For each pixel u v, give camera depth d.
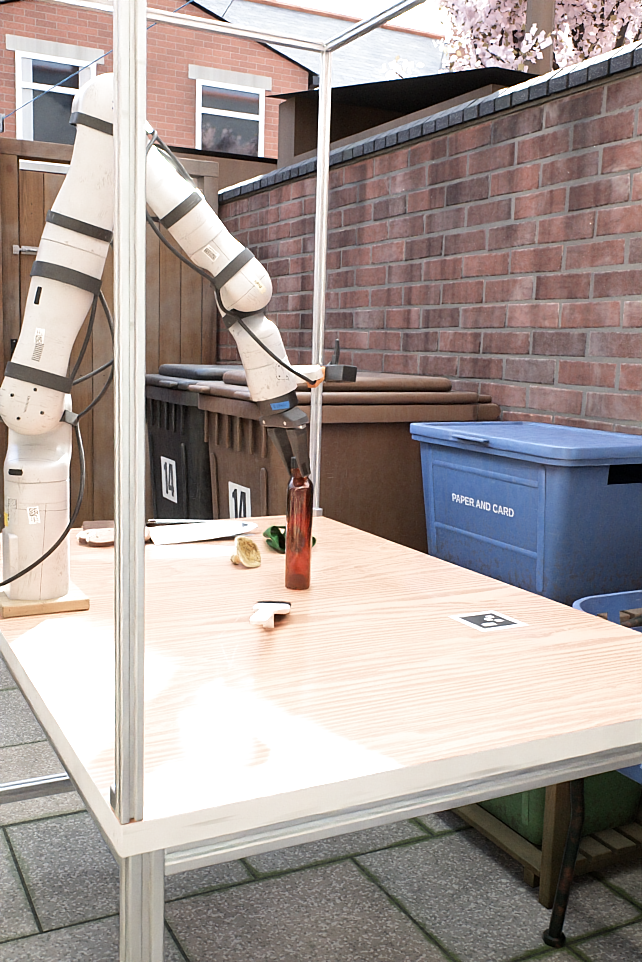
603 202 2.390
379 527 2.620
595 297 2.431
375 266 3.390
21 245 4.236
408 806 0.942
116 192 0.731
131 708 0.786
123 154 0.716
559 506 1.974
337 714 1.041
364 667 1.196
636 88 2.281
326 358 3.740
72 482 4.484
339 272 3.624
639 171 2.286
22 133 10.900
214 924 1.907
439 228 3.029
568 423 2.535
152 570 1.669
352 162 3.490
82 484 1.380
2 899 1.972
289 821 0.878
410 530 2.670
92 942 1.839
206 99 11.800
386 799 0.925
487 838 2.271
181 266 4.575
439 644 1.297
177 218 1.392
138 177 0.724
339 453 2.515
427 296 3.103
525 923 1.939
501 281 2.762
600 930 1.922
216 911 1.950
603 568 2.056
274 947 1.840
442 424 2.443
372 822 0.921
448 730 1.006
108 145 1.304
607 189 2.376
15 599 1.395
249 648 1.258
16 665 1.205
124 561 0.761
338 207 3.613
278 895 2.013
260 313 1.523
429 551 2.429
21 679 1.178
